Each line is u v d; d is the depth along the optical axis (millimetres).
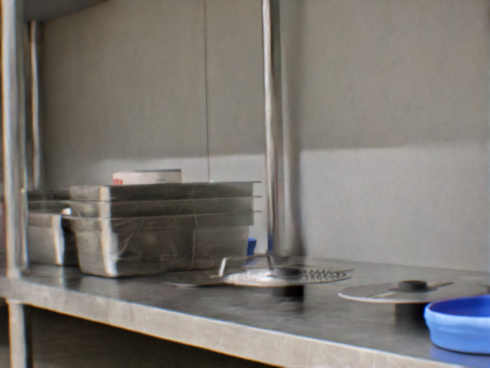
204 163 2396
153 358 2175
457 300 1045
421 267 1738
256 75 2211
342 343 1002
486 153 1667
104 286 1571
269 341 1101
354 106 1943
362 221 1933
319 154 2036
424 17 1778
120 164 2752
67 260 1919
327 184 2018
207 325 1206
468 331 907
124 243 1696
